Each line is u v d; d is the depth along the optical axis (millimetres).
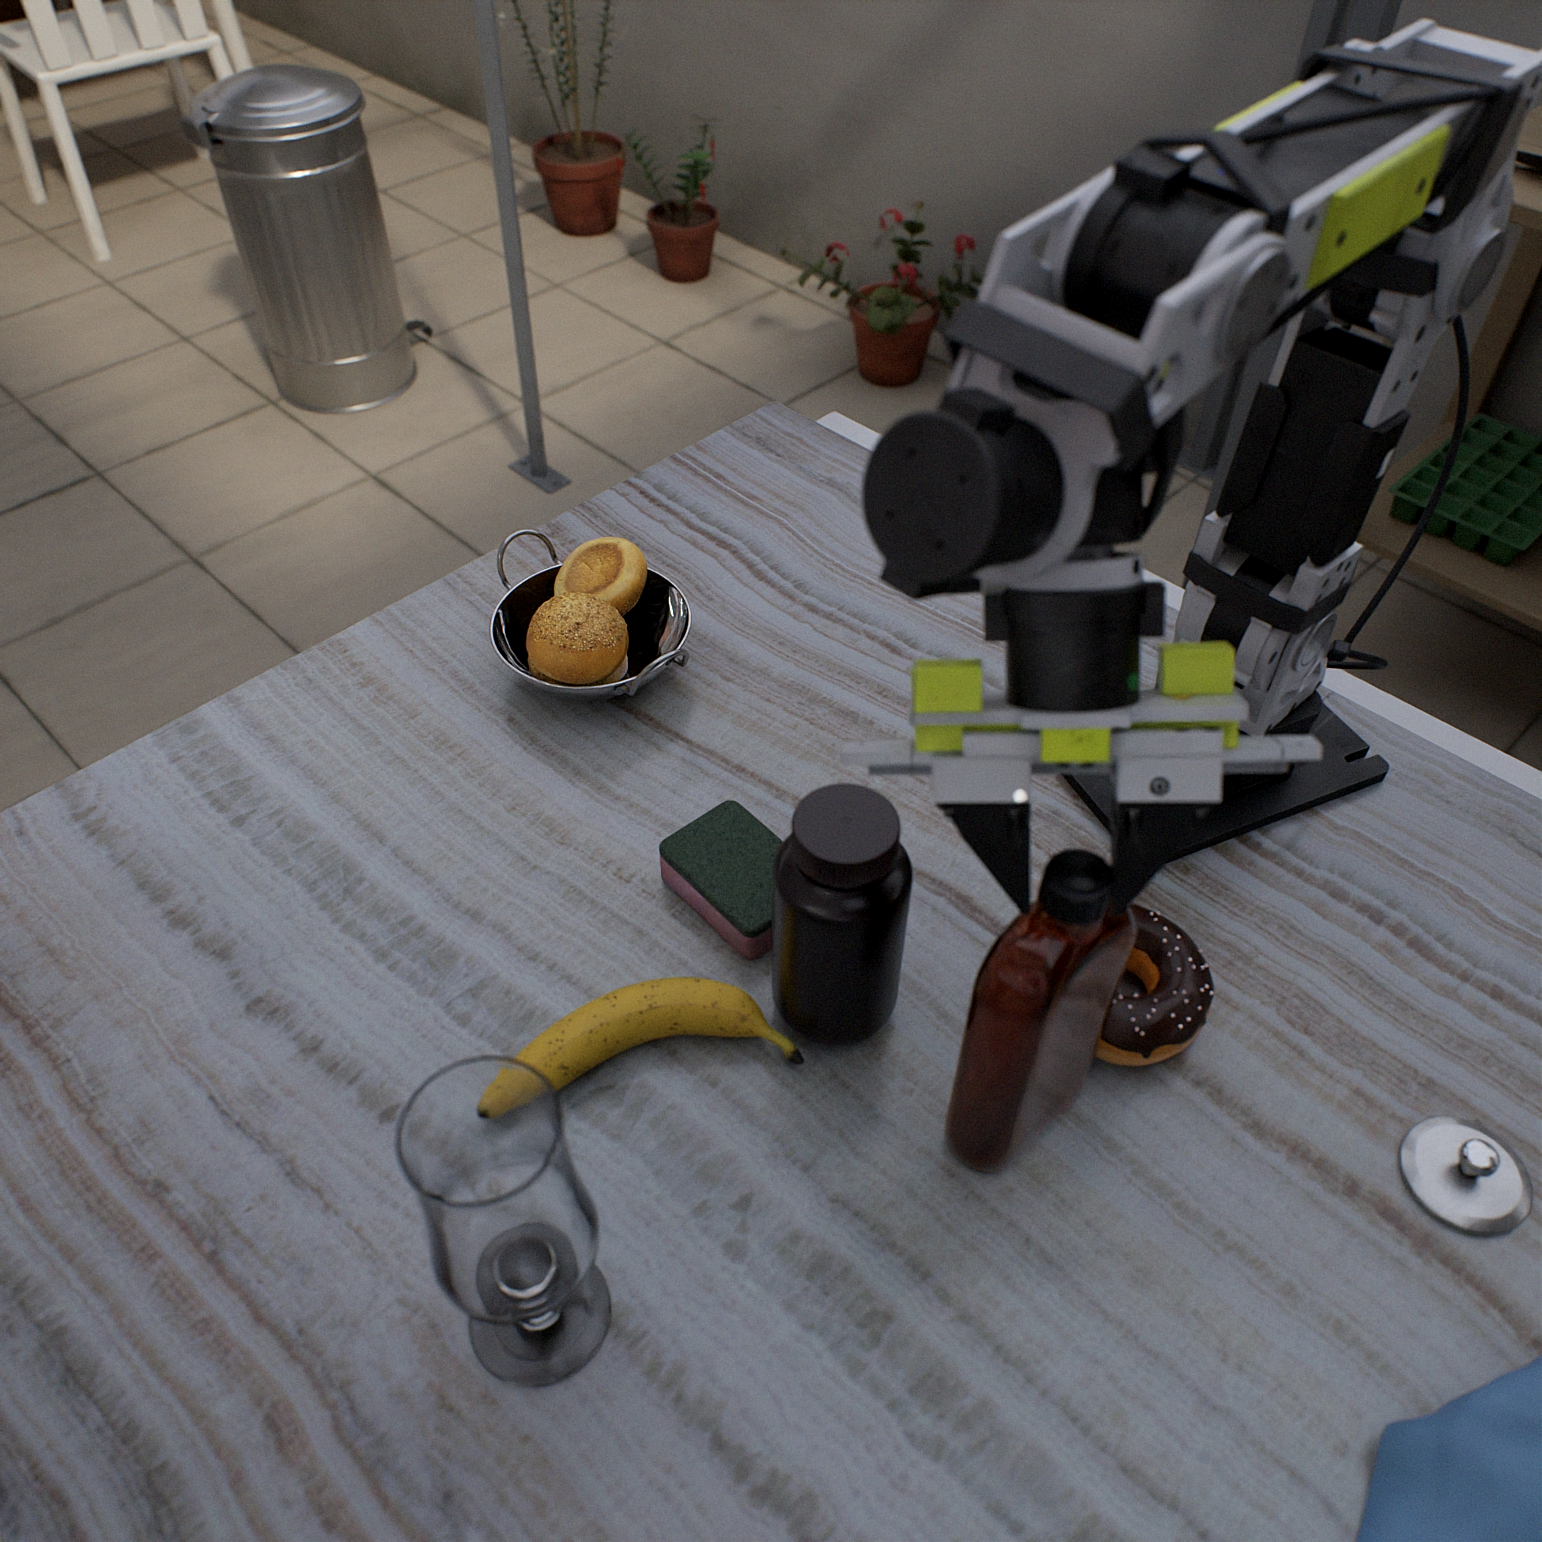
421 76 4087
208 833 870
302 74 2479
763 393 2901
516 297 2388
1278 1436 614
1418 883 846
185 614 2359
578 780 906
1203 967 752
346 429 2790
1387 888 843
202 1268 666
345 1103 732
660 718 949
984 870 851
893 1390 627
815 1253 674
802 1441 611
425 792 897
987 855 581
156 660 2271
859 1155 712
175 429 2786
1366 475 693
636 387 2916
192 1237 678
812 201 3164
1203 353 475
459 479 2661
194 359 2992
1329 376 680
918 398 2889
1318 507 714
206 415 2826
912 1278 665
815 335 3084
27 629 2327
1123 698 541
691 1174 703
